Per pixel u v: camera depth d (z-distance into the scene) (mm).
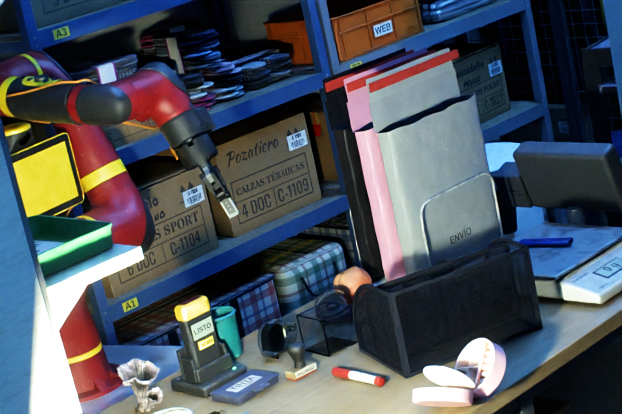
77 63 3972
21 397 1713
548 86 5854
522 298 2642
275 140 4276
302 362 2678
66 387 1758
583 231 2962
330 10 4789
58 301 1897
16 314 1703
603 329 2636
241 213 4207
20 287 1705
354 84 2975
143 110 2843
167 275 3972
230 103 4125
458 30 4731
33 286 1718
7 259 1691
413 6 4615
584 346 2597
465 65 4866
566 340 2588
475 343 2453
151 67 2879
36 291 1722
